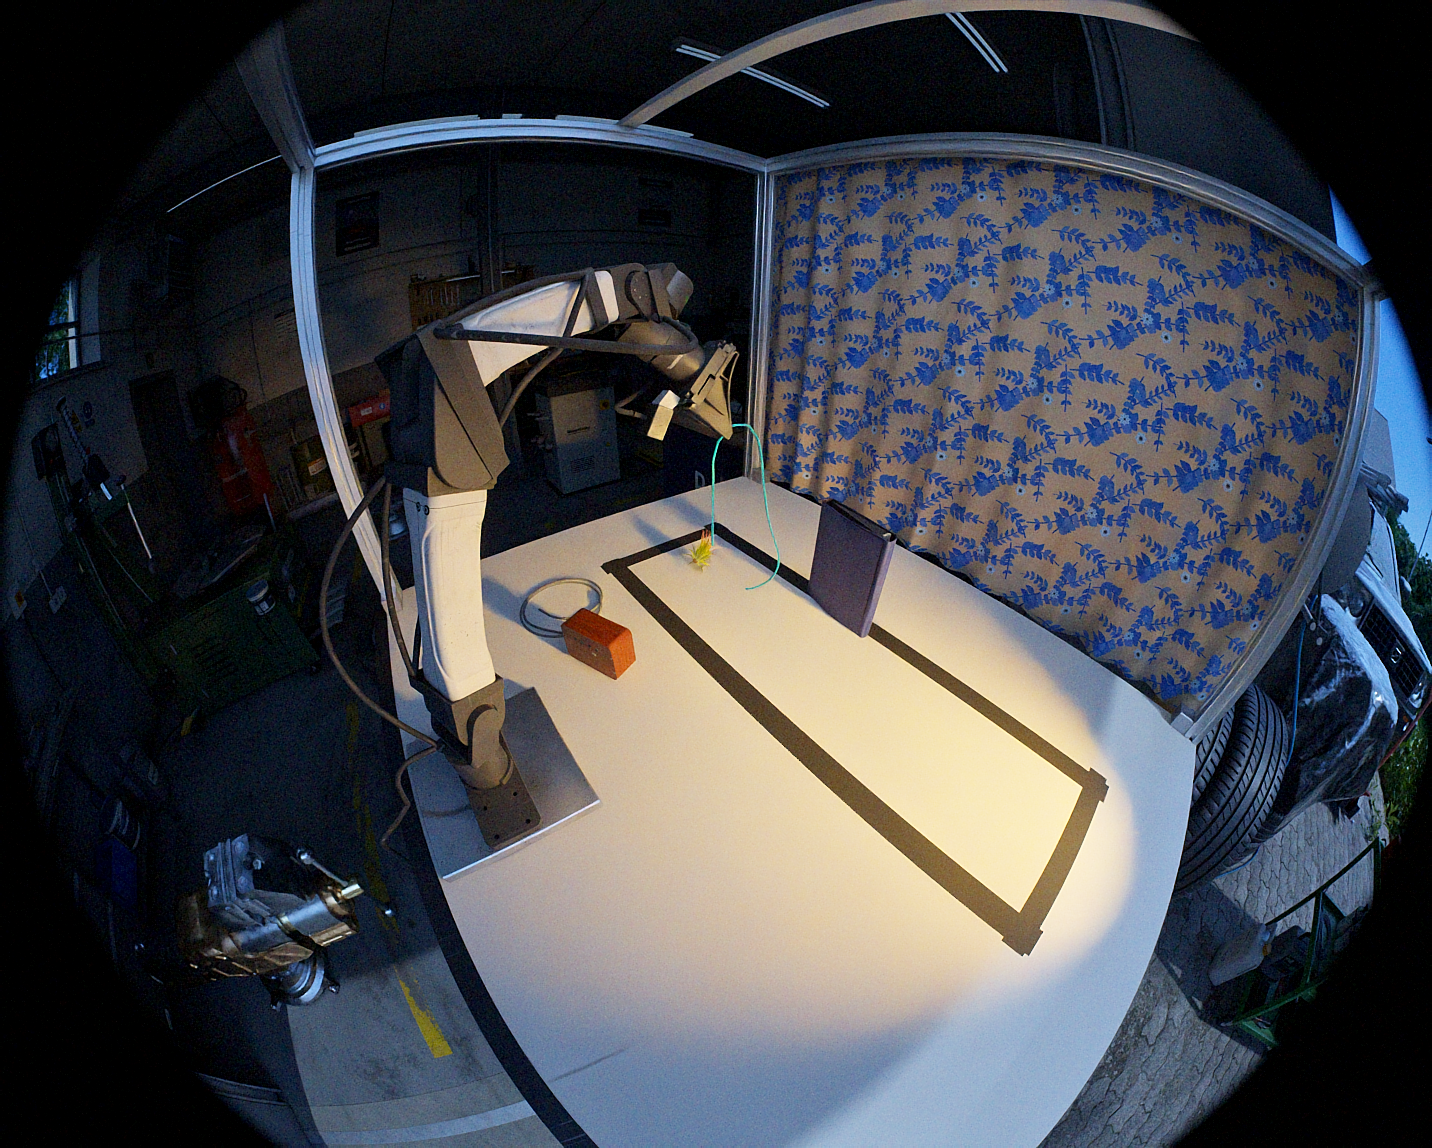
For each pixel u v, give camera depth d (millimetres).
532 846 385
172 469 1595
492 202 2034
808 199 727
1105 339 435
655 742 513
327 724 1320
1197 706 459
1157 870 284
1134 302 363
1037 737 499
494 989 246
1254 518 315
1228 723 542
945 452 766
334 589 1848
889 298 721
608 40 1112
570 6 676
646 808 438
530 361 2699
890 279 698
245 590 1171
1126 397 444
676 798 451
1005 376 606
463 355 238
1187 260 245
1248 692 563
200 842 621
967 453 748
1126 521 524
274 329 2234
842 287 786
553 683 583
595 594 756
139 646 672
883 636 682
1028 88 955
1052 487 619
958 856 376
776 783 470
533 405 4782
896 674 613
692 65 1540
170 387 1269
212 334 1664
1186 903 640
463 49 784
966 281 575
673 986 278
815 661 636
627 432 4570
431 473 259
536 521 2813
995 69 871
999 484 709
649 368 2993
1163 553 468
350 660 1642
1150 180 202
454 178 2605
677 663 627
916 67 1206
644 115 451
